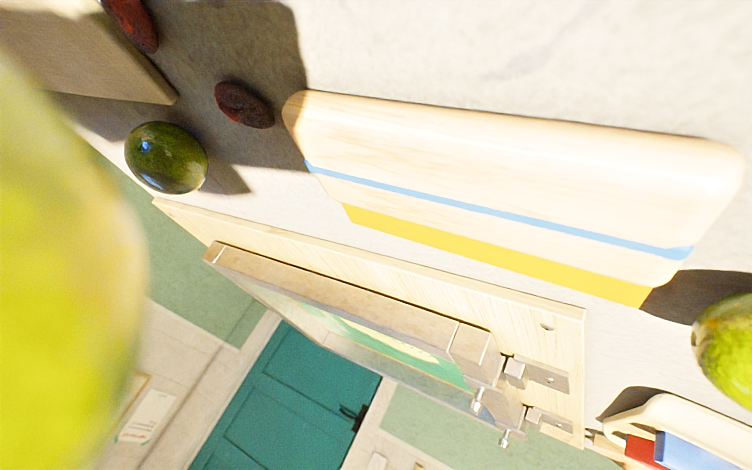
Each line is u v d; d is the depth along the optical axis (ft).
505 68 0.501
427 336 1.249
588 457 5.625
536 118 0.527
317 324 2.572
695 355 0.595
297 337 9.070
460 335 1.213
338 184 0.780
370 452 6.726
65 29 0.880
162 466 8.013
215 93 0.807
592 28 0.416
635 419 1.201
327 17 0.566
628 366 1.061
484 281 1.040
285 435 7.773
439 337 1.233
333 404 7.794
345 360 8.268
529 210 0.571
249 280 1.804
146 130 1.016
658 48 0.404
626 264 0.572
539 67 0.479
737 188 0.425
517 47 0.471
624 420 1.289
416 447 6.510
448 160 0.561
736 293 0.646
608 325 0.927
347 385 7.922
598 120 0.501
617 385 1.210
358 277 1.406
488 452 6.100
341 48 0.601
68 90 1.188
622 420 1.306
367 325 1.423
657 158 0.439
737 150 0.431
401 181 0.663
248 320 9.520
